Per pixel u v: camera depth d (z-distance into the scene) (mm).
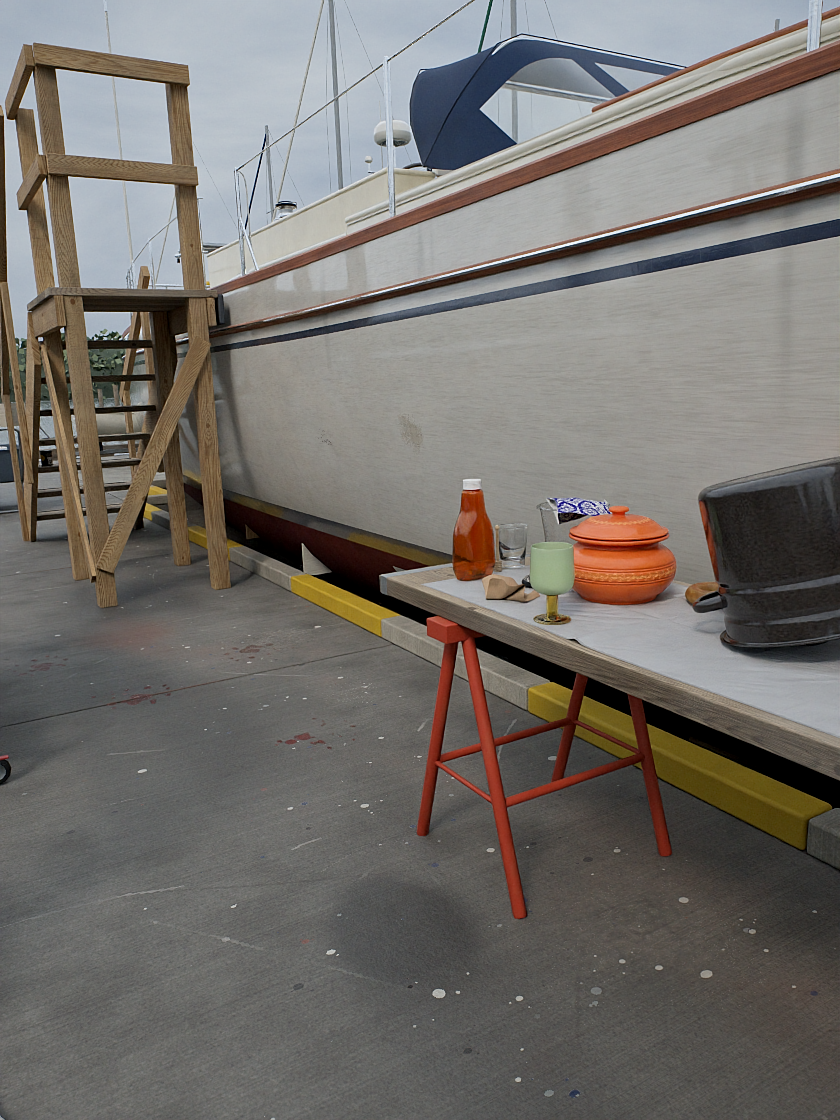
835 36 2277
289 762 2533
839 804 4143
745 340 1842
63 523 7327
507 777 2386
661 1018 1478
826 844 1903
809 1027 1446
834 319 1669
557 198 2245
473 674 1782
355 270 3235
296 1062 1413
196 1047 1453
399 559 3737
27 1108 1342
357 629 3865
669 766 2295
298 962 1656
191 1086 1372
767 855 1958
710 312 1901
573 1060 1395
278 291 3908
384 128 10048
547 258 2283
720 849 1990
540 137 3279
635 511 2268
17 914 1843
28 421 5494
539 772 2409
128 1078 1393
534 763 2466
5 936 1770
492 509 2838
